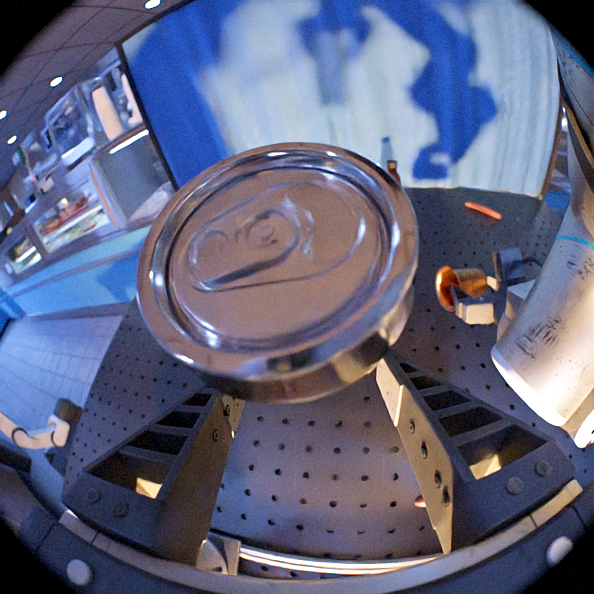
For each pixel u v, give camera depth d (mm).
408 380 75
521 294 199
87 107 858
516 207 720
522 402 331
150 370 563
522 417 312
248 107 738
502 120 573
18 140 1512
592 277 79
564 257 104
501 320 245
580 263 89
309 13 435
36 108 1206
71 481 347
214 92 683
